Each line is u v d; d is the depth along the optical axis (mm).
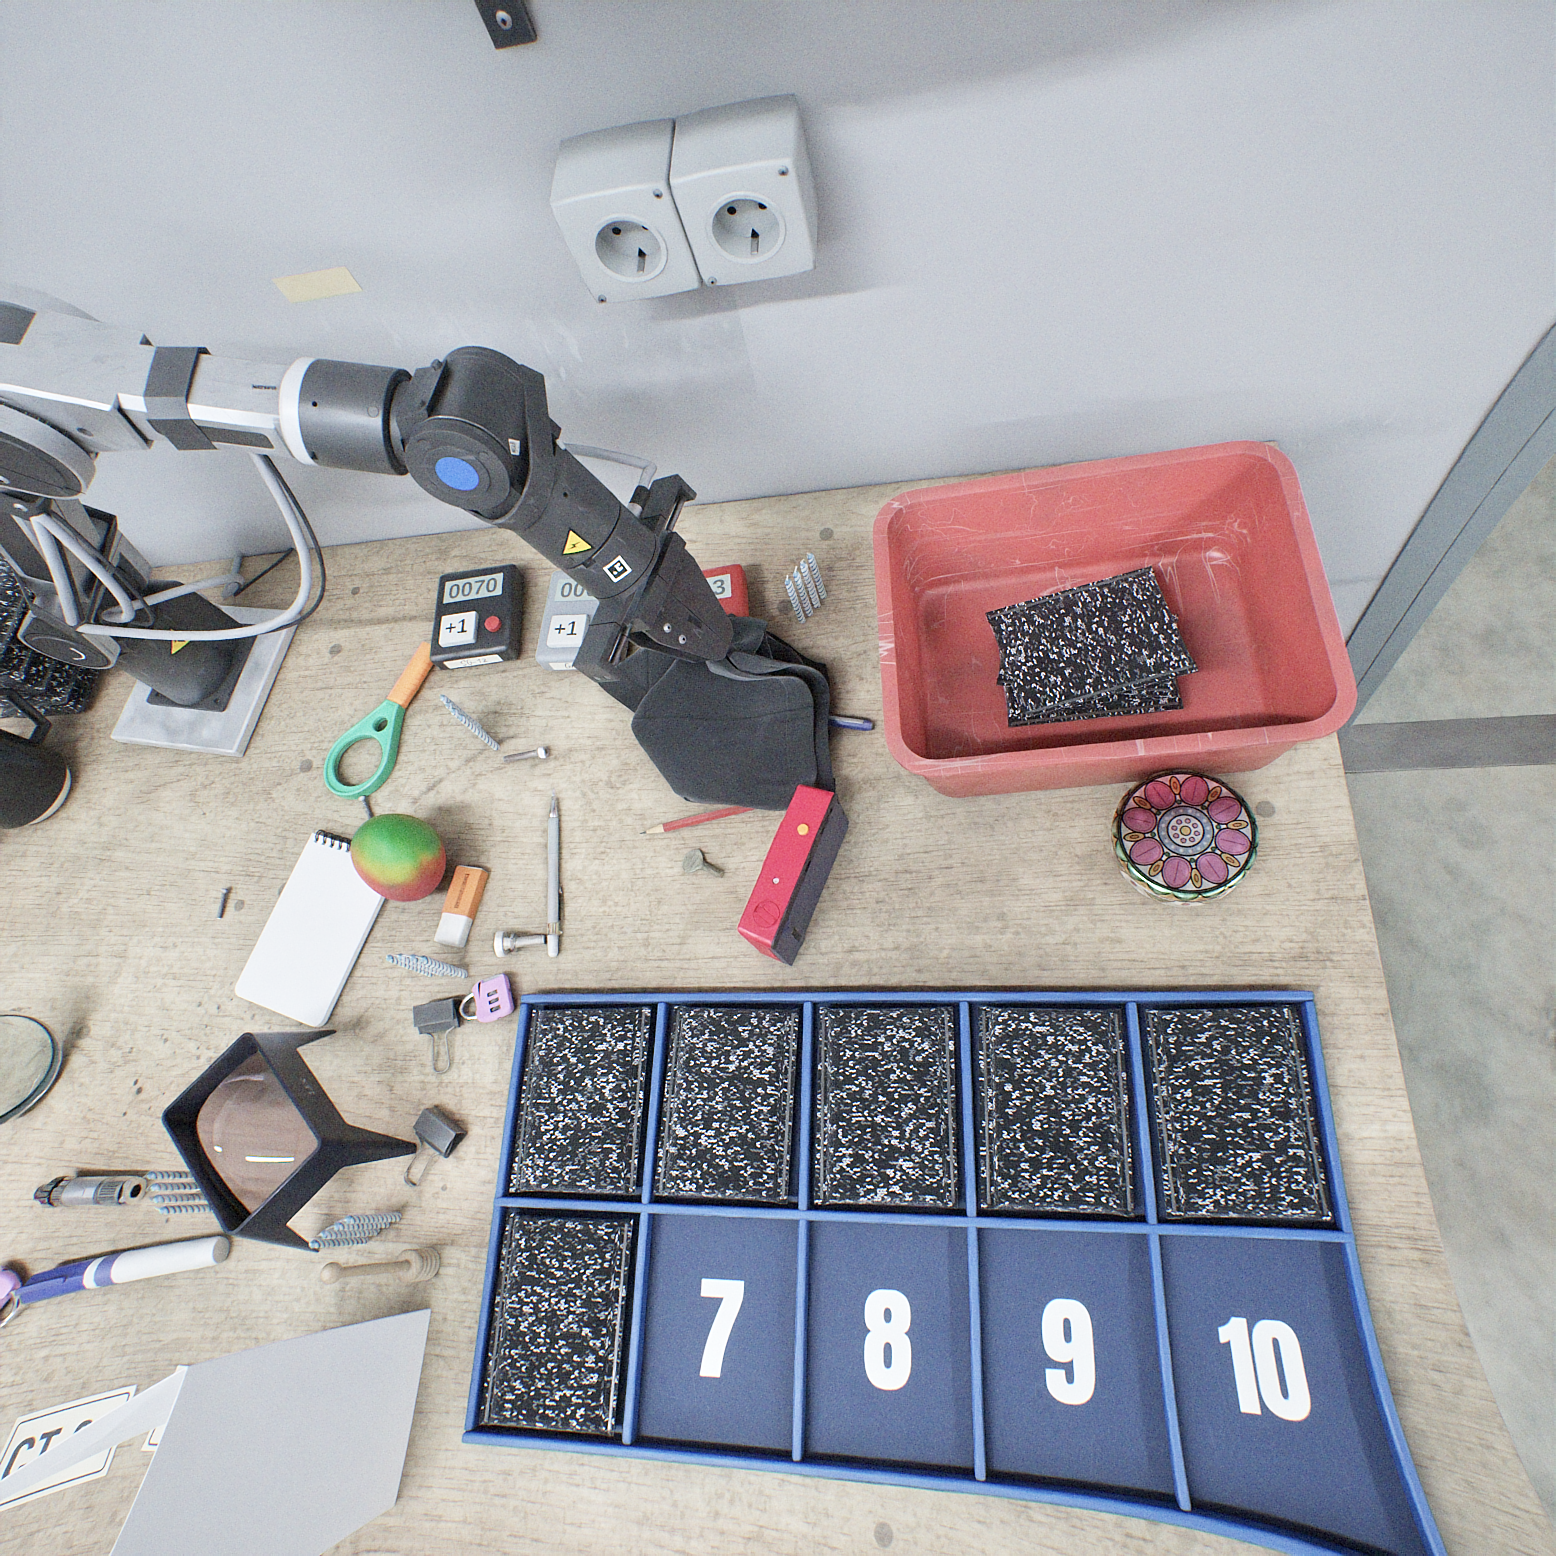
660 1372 617
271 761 874
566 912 757
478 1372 629
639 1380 614
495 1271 655
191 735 889
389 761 836
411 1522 621
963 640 770
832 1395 592
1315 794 671
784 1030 667
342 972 769
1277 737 591
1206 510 717
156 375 536
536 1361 616
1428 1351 548
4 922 869
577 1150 661
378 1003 762
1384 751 1503
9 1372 715
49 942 851
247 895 826
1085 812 700
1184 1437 549
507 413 539
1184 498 707
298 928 793
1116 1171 591
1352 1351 549
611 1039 685
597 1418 600
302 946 786
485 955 758
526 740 825
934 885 703
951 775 629
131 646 813
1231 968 641
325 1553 627
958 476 834
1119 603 701
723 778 748
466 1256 674
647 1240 640
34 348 535
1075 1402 565
